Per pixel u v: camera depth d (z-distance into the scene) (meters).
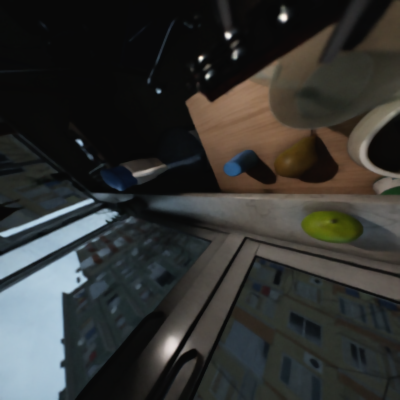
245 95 0.262
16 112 1.206
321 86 0.206
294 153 0.245
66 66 0.603
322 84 0.204
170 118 1.217
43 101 1.315
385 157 0.203
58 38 0.529
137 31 0.607
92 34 0.564
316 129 0.245
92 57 0.642
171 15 0.634
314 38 0.179
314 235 0.190
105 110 1.584
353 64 0.178
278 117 0.260
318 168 0.289
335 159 0.262
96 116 1.638
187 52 0.807
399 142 0.198
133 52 0.685
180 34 0.764
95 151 1.288
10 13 0.527
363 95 0.192
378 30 0.155
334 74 0.192
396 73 0.168
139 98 1.233
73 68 0.616
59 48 0.558
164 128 1.342
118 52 0.675
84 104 1.544
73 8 0.588
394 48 0.157
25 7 0.530
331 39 0.055
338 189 0.298
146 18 0.578
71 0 0.499
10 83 1.018
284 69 0.212
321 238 0.185
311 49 0.187
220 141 0.363
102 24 0.580
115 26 0.731
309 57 0.192
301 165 0.244
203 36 0.722
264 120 0.276
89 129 1.602
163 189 0.983
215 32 0.689
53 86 1.302
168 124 1.279
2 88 1.141
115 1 0.648
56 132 1.403
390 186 0.213
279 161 0.268
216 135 0.356
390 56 0.162
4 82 0.998
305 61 0.197
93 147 1.270
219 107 0.302
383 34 0.155
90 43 0.590
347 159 0.253
